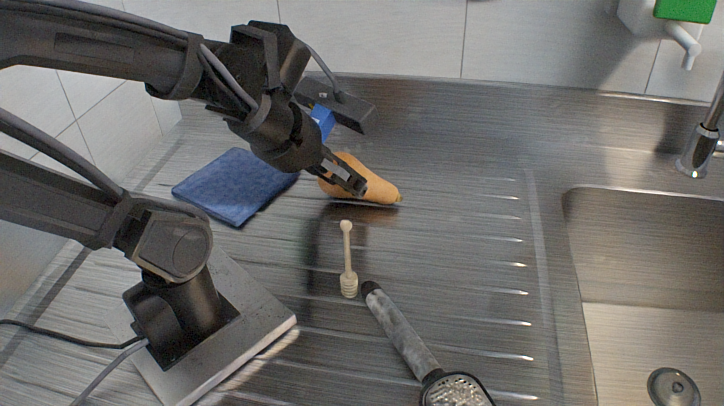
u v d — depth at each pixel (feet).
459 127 2.585
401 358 1.552
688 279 2.428
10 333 1.628
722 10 1.917
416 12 2.269
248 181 2.309
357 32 2.396
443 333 1.623
